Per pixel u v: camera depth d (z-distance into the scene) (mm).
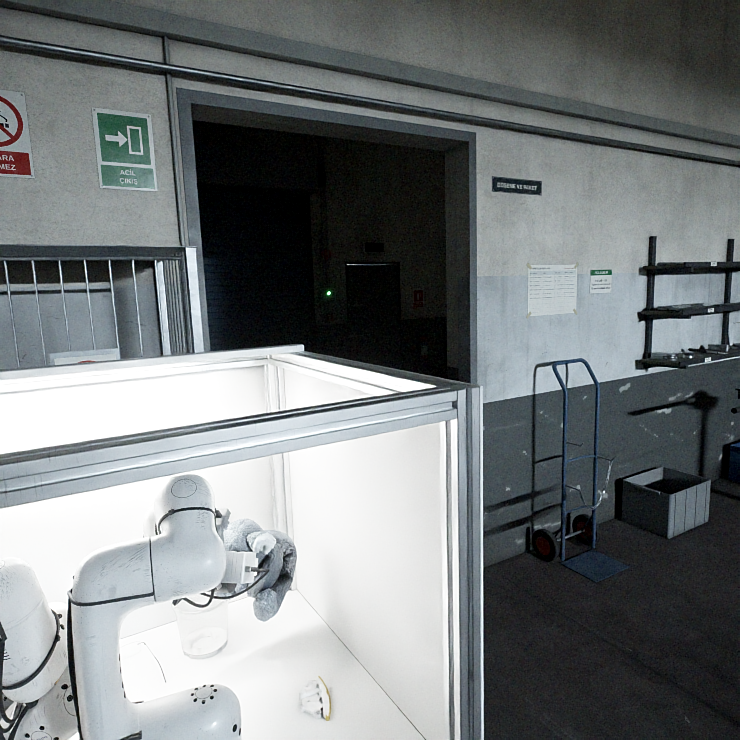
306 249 6965
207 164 5908
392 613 1002
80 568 613
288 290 6902
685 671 2258
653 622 2589
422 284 8026
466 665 773
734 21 3803
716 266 3476
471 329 2890
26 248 1419
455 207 2886
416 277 7957
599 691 2165
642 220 3531
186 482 707
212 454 546
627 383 3647
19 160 1806
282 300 6877
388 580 1002
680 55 3538
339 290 7340
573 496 3491
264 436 583
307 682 1085
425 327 8143
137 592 612
